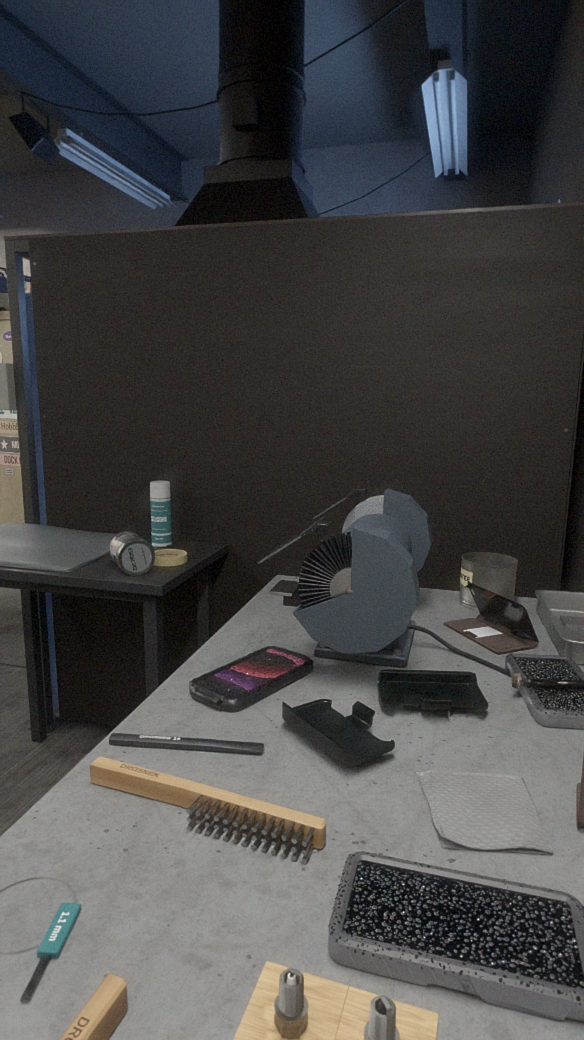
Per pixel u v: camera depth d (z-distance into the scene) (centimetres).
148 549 173.0
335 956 44.9
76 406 217.1
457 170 471.7
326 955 45.7
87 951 45.7
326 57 409.3
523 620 101.4
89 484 221.6
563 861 55.2
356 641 84.0
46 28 380.4
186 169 595.2
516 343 176.7
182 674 90.5
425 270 179.4
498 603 105.6
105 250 203.6
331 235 184.3
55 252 208.4
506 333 176.9
